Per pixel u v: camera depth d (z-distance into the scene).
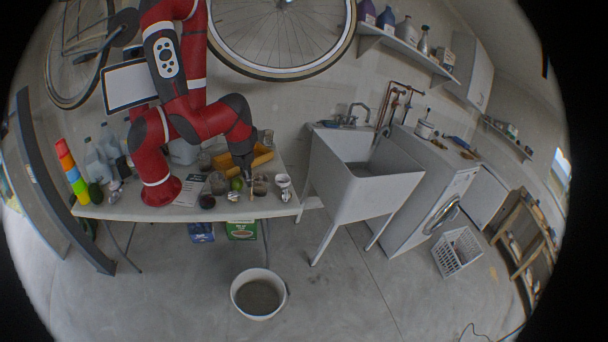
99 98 0.664
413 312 0.824
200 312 0.811
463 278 0.946
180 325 0.692
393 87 1.146
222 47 0.536
